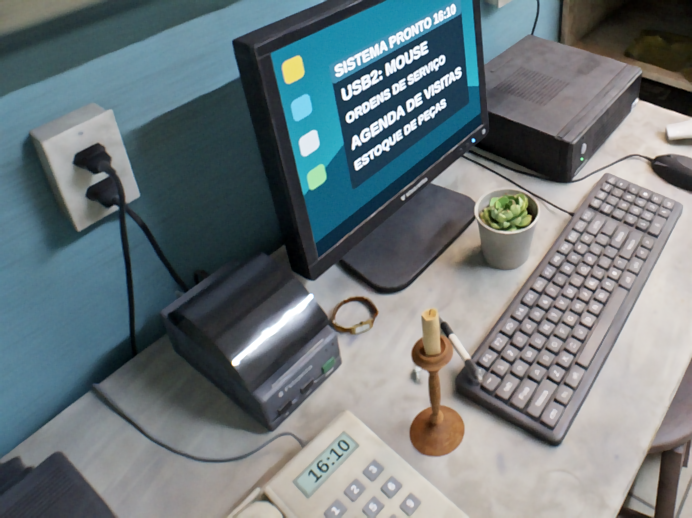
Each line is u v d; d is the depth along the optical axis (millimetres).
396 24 777
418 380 716
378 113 782
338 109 722
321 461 581
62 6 605
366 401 692
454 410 685
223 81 799
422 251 876
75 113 638
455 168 1062
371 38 744
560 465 635
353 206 777
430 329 575
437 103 884
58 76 619
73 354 713
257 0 810
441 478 619
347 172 756
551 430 655
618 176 1056
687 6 1945
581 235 906
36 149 614
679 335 782
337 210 754
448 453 642
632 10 1906
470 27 916
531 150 1039
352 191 770
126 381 694
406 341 764
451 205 960
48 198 641
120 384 691
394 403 691
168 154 758
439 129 901
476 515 588
